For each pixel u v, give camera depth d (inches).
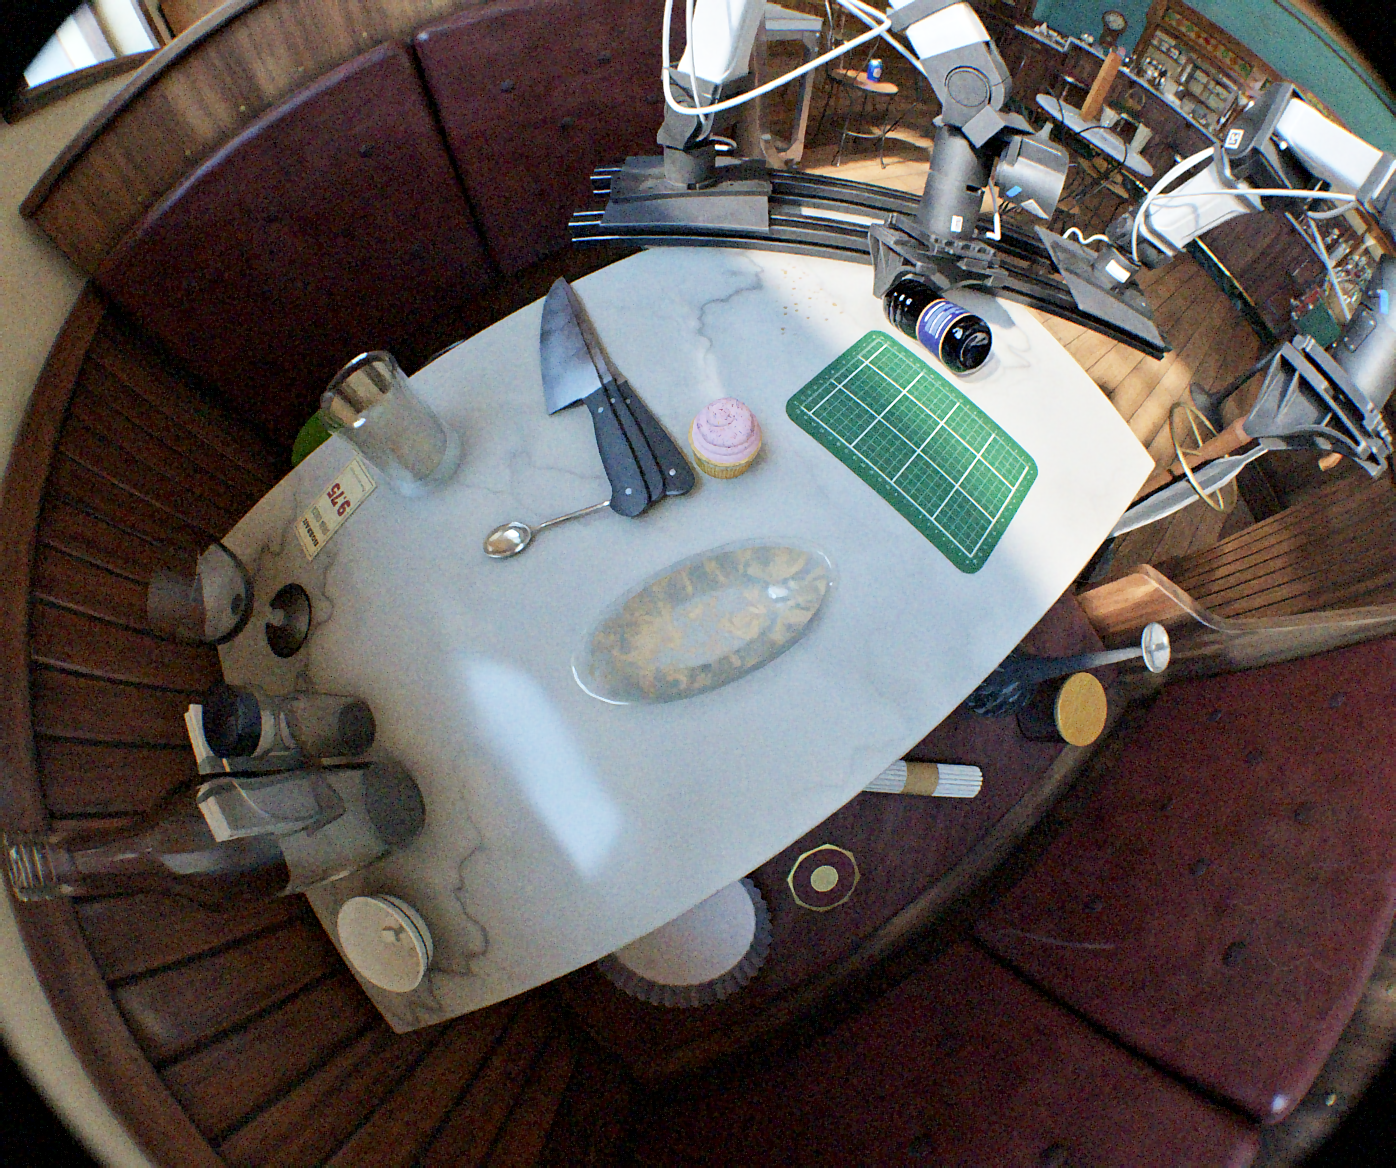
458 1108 9.33
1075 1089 5.50
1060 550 15.48
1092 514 15.96
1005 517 15.70
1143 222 12.38
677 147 15.29
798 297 18.53
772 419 16.68
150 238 8.19
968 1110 7.41
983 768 23.32
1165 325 62.05
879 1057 12.54
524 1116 11.28
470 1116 9.34
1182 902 8.66
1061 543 15.56
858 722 13.86
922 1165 6.00
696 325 17.94
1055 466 16.51
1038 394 17.55
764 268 19.06
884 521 15.65
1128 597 22.24
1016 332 18.63
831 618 14.74
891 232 14.10
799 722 13.87
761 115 23.84
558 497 15.79
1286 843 5.91
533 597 14.84
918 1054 11.52
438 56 11.76
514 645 14.41
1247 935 4.98
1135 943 9.05
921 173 69.53
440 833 12.65
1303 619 10.56
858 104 80.80
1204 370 59.45
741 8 8.54
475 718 13.75
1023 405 17.32
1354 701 5.77
